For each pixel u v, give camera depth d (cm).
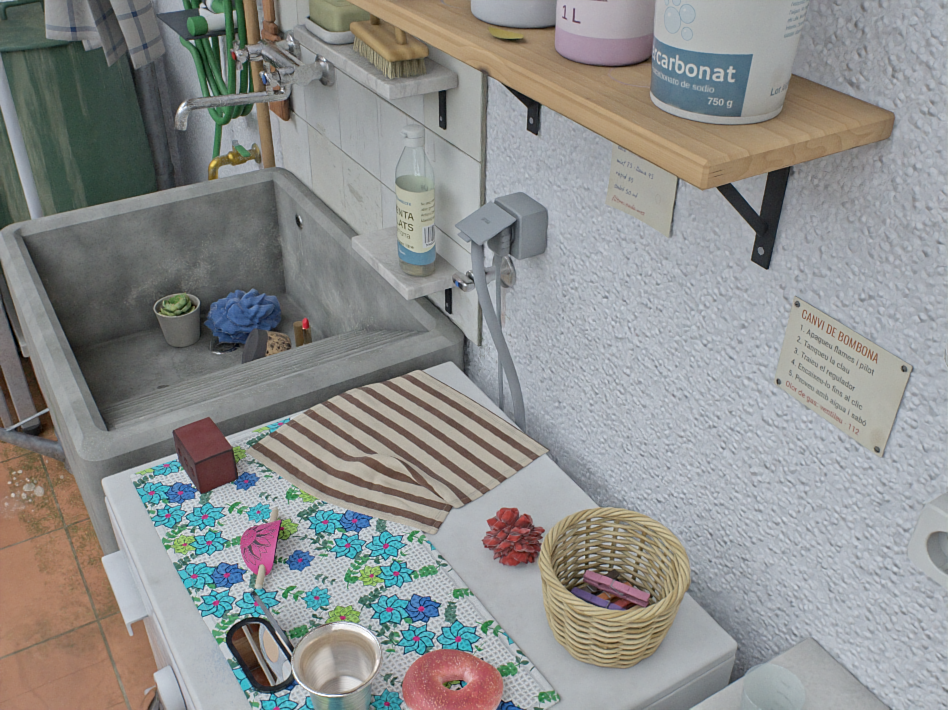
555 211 116.3
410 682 90.0
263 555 103.7
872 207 76.1
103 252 180.1
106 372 182.0
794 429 91.3
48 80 211.7
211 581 103.2
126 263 183.8
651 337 107.1
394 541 108.6
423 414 128.3
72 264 178.0
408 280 138.4
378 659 85.8
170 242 186.5
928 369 75.9
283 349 175.7
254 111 208.0
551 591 91.6
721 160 63.3
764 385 93.3
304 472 117.9
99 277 182.2
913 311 75.5
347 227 171.6
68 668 193.3
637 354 110.4
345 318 178.2
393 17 94.7
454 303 146.2
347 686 90.6
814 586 95.4
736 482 101.3
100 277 182.3
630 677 94.1
